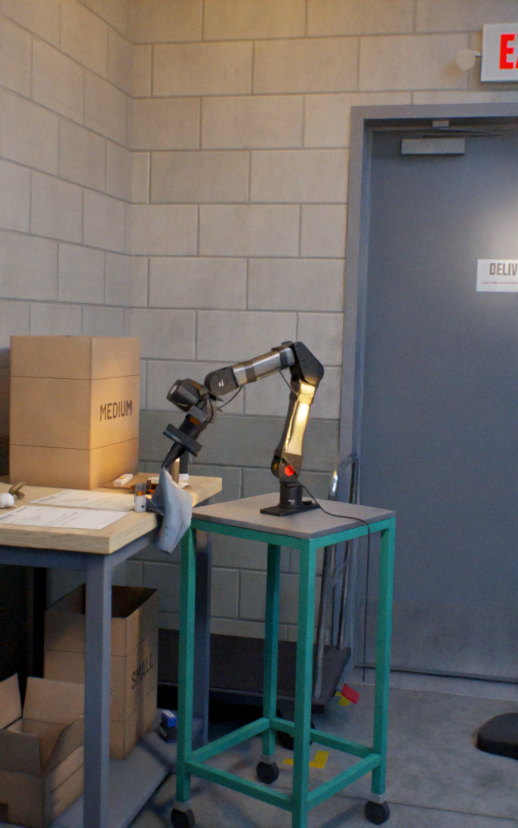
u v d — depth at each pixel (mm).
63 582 3512
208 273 3932
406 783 3064
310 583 2428
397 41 3697
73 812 2496
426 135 3828
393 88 3713
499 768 3187
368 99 3737
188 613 2668
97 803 2292
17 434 2848
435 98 3681
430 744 3357
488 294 3852
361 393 3975
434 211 3875
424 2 3664
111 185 3770
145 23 3913
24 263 3114
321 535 2451
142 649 2932
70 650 2806
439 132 3848
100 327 3731
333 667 3507
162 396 4015
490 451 3896
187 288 3956
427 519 3973
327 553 3165
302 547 2426
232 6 3829
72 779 2529
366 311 3965
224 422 3963
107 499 2657
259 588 3983
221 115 3871
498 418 3879
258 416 3929
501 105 3618
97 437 2828
